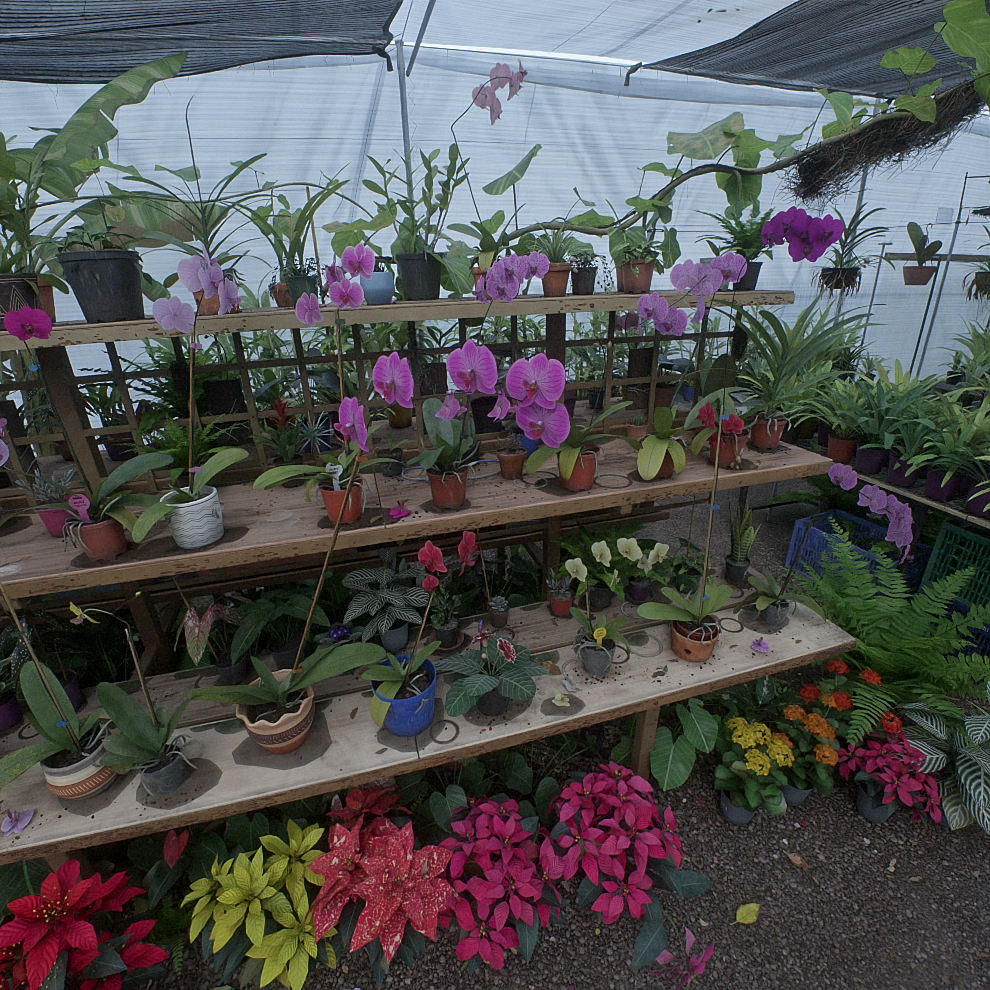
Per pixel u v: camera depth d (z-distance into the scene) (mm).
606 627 1610
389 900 1171
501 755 1611
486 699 1433
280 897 1183
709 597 1644
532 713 1478
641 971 1347
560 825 1411
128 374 1527
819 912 1450
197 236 1559
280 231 1747
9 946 1005
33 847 1131
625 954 1384
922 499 2302
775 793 1581
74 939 984
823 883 1525
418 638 1373
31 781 1287
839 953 1349
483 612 2222
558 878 1352
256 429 1685
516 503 1460
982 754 1470
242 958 1187
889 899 1465
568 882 1572
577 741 1742
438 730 1431
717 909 1480
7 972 1342
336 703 1536
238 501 1545
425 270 1722
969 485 2146
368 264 1184
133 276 1306
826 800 1782
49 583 1165
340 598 2397
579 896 1303
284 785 1278
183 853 1421
